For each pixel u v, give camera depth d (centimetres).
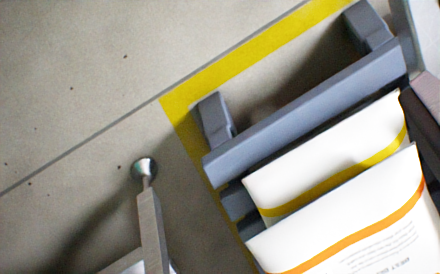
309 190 119.2
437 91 7.2
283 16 134.6
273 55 138.7
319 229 110.1
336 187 110.4
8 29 124.0
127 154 143.4
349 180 109.8
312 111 123.2
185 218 156.0
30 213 145.9
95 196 147.3
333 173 119.0
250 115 145.1
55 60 129.0
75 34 127.1
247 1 131.2
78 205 147.5
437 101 7.1
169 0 127.6
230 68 138.0
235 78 139.6
